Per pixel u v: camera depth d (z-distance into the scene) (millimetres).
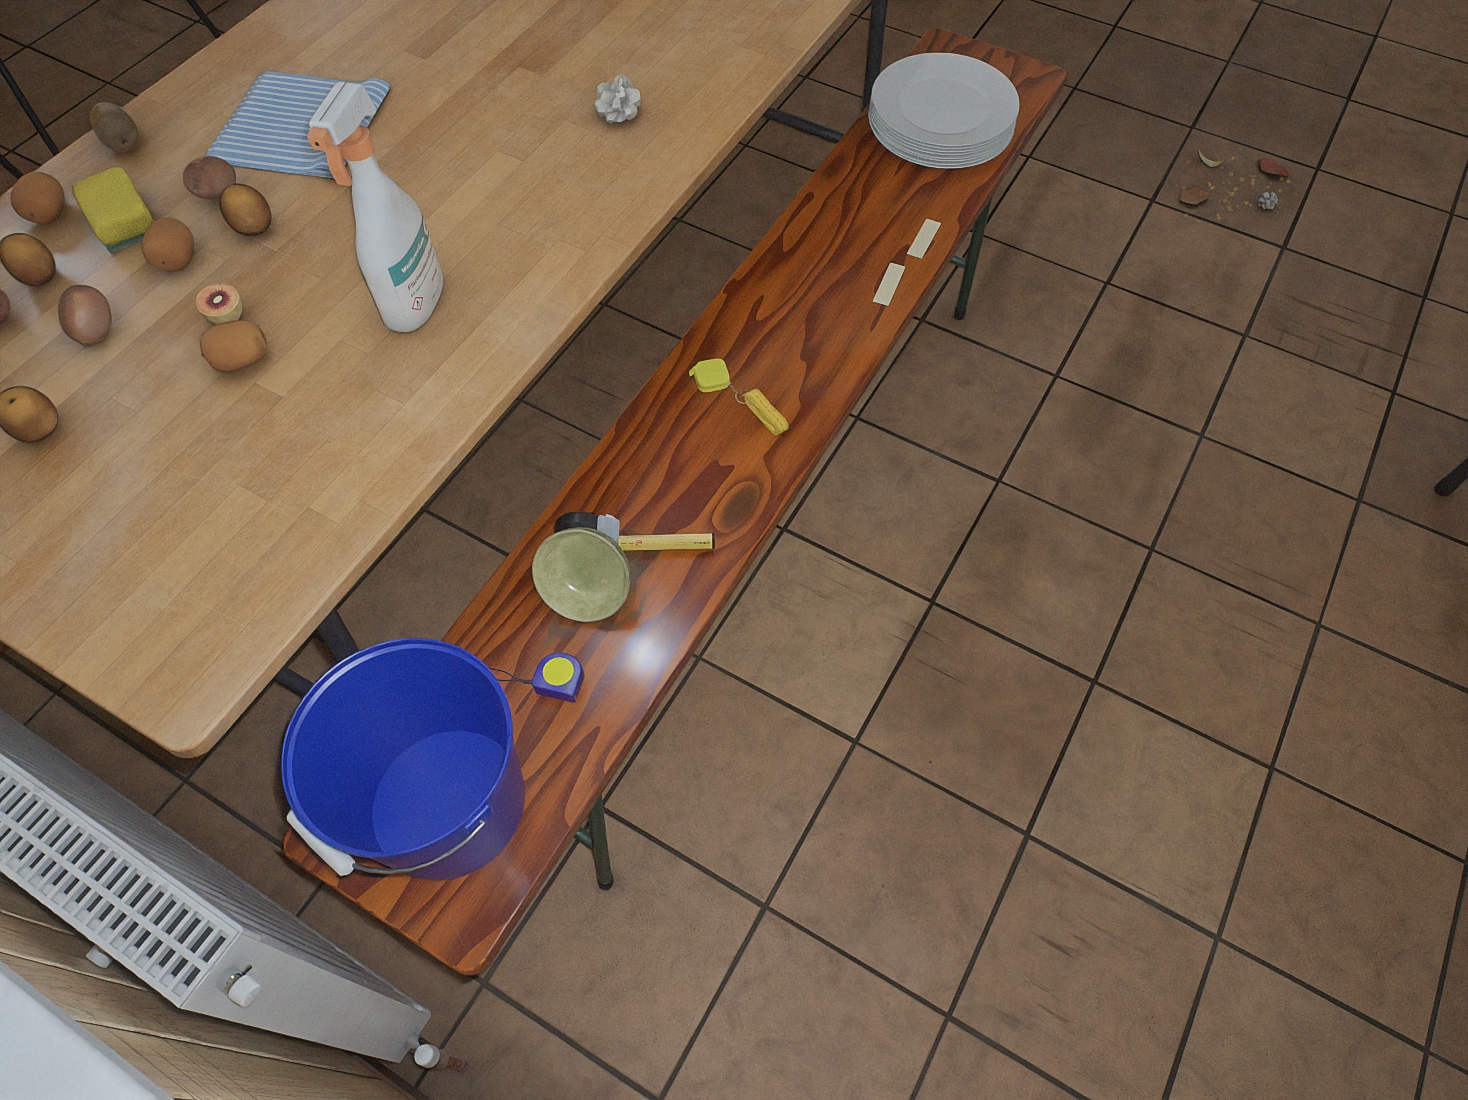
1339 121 2498
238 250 1226
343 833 1033
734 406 1458
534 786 1173
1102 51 2639
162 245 1169
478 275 1204
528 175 1294
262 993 905
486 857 1103
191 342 1150
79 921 830
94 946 925
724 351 1511
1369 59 2623
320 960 1022
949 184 1698
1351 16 2718
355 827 1088
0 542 1015
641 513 1365
